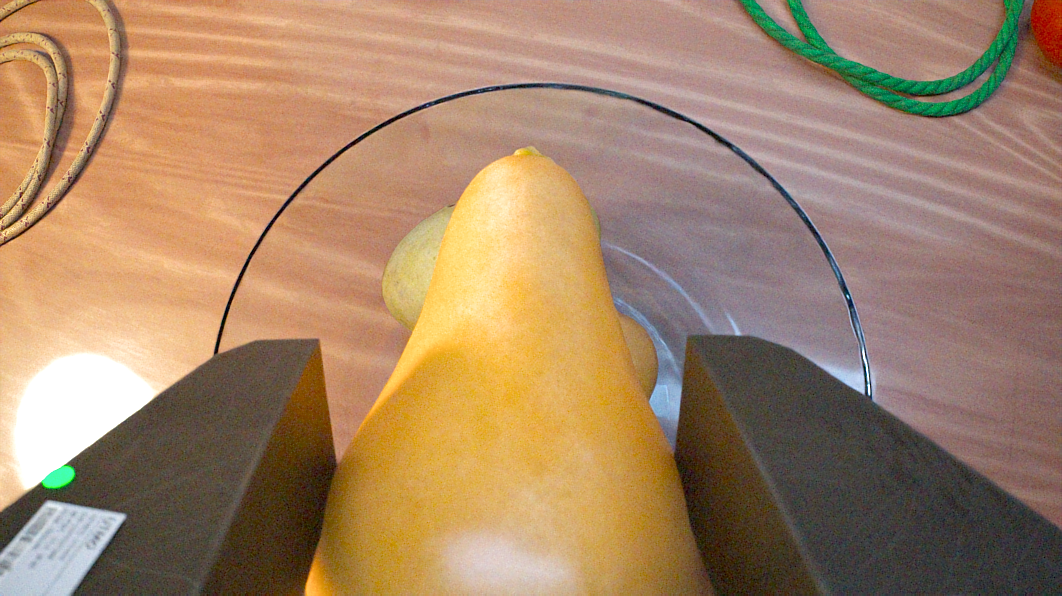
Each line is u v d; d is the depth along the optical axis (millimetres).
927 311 364
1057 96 379
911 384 358
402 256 302
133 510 65
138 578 56
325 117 411
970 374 356
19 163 430
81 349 399
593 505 93
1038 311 358
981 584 56
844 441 80
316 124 410
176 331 395
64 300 406
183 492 69
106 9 437
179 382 91
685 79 398
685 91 396
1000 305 361
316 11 426
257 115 415
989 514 65
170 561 59
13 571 54
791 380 94
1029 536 61
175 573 58
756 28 400
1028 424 347
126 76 432
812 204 379
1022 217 368
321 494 102
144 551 60
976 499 68
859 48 394
